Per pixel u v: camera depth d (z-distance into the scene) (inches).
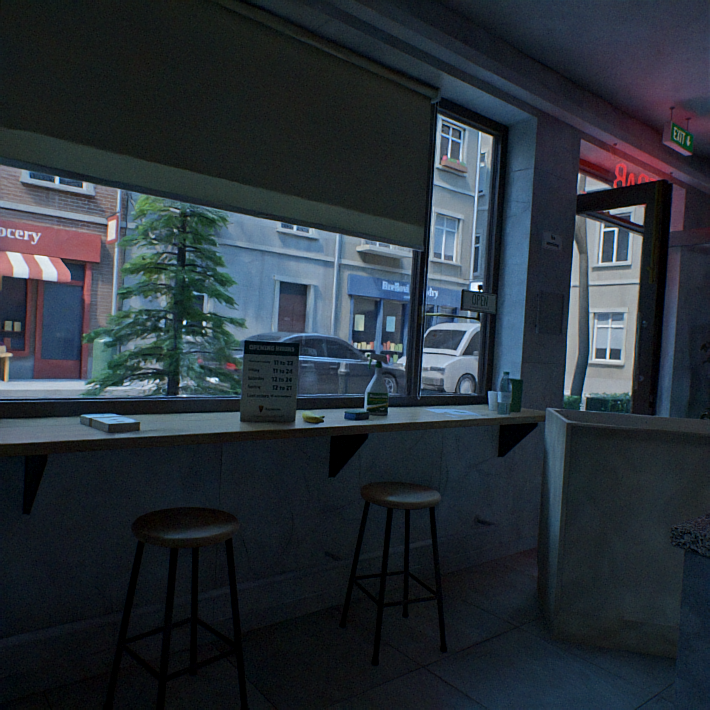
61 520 72.99
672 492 89.39
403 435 108.78
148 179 83.60
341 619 92.96
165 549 81.54
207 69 88.29
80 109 77.62
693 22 109.94
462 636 92.32
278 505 92.62
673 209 178.22
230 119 90.91
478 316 123.24
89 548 75.25
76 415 80.40
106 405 82.78
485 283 135.12
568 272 139.59
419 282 119.70
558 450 97.89
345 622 92.92
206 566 85.53
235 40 90.88
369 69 106.18
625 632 90.95
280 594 93.79
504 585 113.51
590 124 135.83
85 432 68.21
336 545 100.34
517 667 84.19
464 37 113.01
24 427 69.21
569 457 92.24
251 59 92.73
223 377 190.81
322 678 78.57
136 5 81.50
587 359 333.63
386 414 101.74
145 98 82.78
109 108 79.84
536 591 111.54
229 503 87.26
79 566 74.61
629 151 151.78
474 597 107.17
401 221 114.13
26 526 70.61
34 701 70.38
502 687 78.94
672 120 154.86
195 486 83.78
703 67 126.35
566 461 91.97
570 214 138.76
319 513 97.72
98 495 75.57
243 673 69.71
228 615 88.20
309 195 100.63
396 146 112.40
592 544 91.73
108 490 76.32
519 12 109.84
